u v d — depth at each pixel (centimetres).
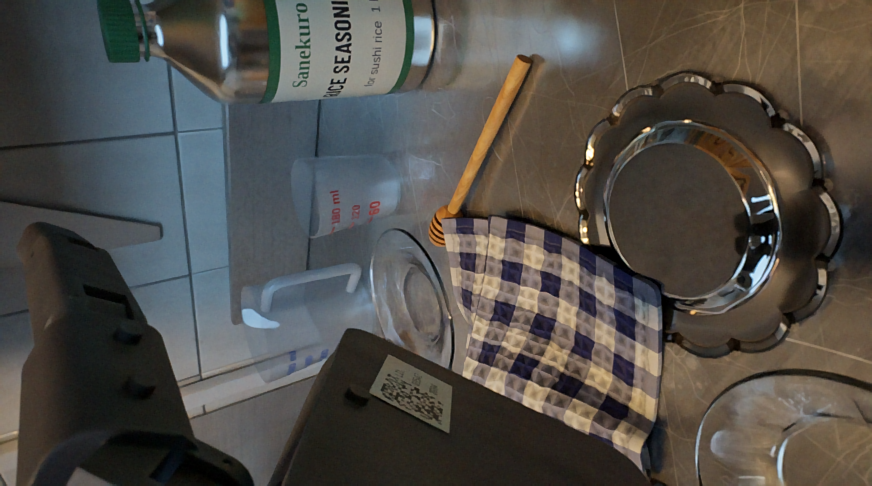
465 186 37.5
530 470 10.1
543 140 32.0
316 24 33.9
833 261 20.1
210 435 90.1
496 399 13.1
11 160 49.7
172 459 7.4
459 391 12.4
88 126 51.4
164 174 58.3
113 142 53.5
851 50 18.7
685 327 26.2
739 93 21.9
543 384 31.3
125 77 50.4
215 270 70.2
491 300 35.3
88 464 6.3
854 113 19.0
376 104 48.9
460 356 44.8
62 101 48.9
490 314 35.2
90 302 9.9
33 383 7.9
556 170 31.6
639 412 29.1
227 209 62.9
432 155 42.6
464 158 39.1
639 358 28.5
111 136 53.0
